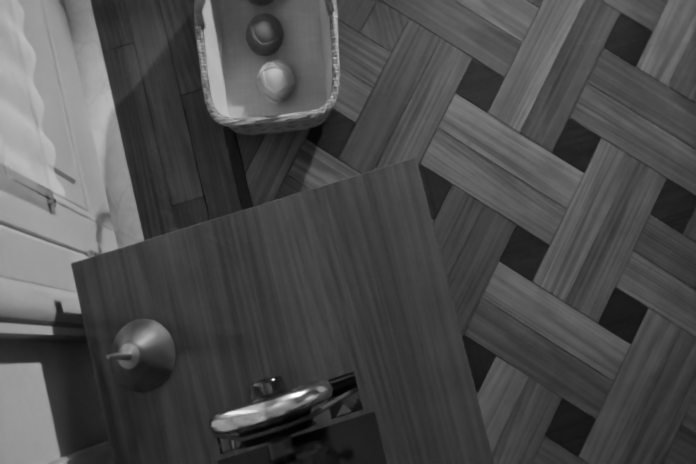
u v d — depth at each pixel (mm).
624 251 1762
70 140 1598
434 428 980
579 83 1793
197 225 1002
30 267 983
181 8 1809
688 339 1745
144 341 941
